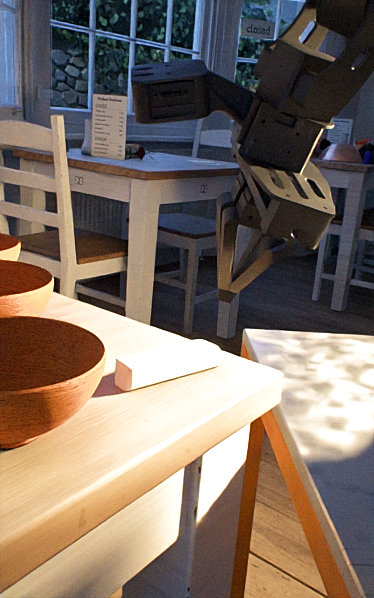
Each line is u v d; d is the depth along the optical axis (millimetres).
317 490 449
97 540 390
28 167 2376
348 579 379
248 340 737
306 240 362
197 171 2192
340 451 505
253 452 789
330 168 3092
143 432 392
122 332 561
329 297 3477
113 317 599
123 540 414
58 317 586
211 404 437
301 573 1358
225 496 508
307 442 514
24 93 2773
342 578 394
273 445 590
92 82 3177
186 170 2141
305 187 382
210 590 527
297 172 404
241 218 408
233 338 2717
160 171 2033
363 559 385
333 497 443
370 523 419
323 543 432
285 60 364
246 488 804
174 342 547
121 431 391
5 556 292
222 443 481
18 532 297
